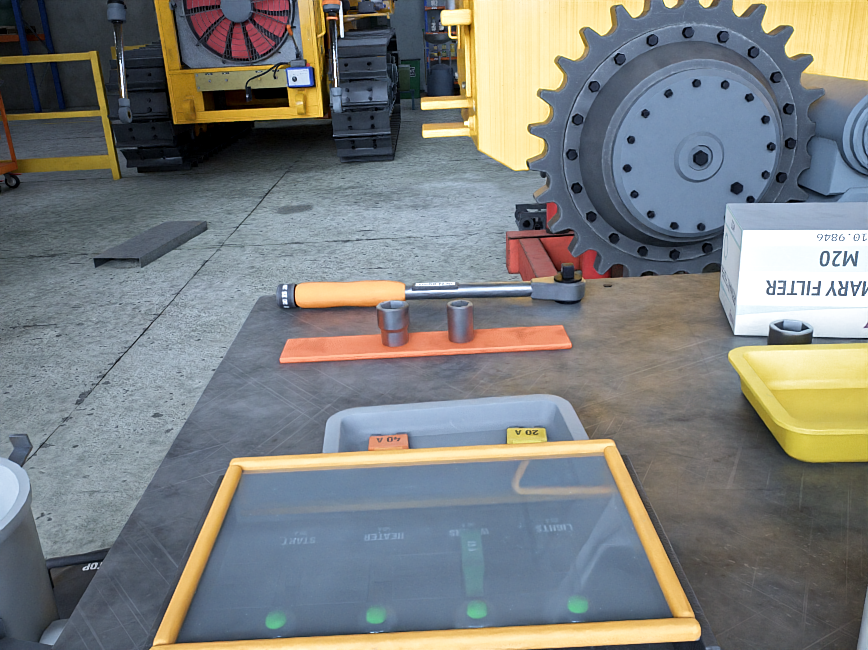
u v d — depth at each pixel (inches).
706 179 87.03
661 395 26.03
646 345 30.01
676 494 20.65
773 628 16.03
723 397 25.69
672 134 85.52
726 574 17.63
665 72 85.30
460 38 124.05
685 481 21.20
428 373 28.55
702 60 85.03
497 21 103.24
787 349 25.62
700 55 85.66
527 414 24.28
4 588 23.80
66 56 269.02
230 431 25.09
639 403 25.57
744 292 29.84
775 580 17.37
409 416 24.07
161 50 280.00
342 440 23.00
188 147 308.35
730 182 87.48
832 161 89.46
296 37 267.43
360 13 324.21
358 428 24.02
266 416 25.96
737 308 30.11
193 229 195.86
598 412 25.12
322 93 269.77
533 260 138.69
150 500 21.56
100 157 280.93
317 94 266.13
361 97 270.19
